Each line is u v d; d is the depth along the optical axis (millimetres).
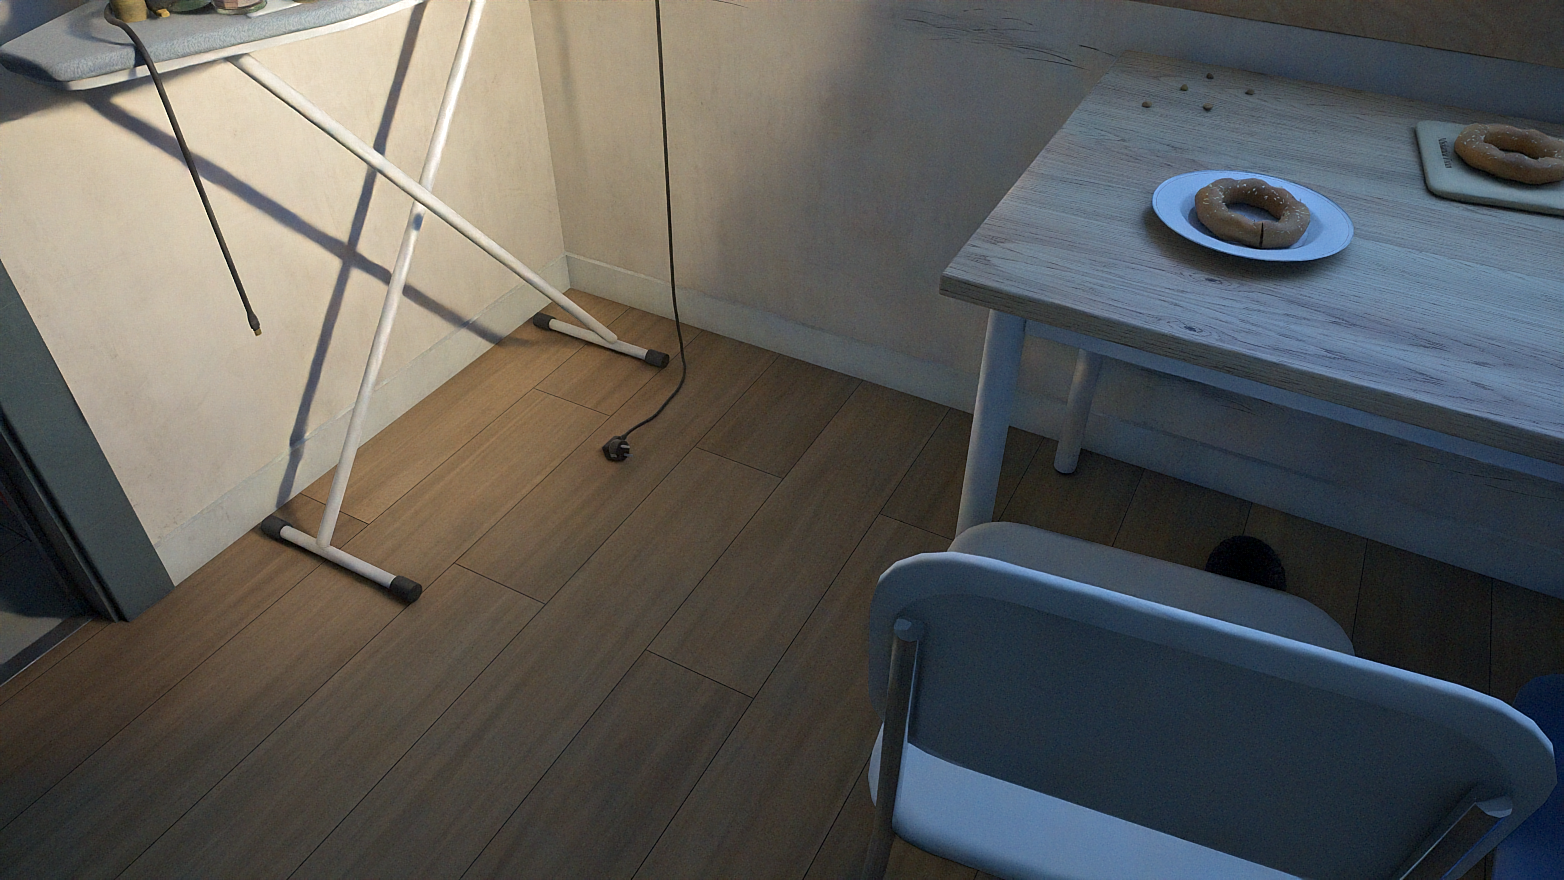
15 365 1368
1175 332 961
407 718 1510
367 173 1806
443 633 1631
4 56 1098
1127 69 1465
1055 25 1583
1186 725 644
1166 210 1107
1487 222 1128
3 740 1477
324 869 1335
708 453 1965
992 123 1718
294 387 1808
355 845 1360
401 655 1597
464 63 1676
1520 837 882
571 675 1571
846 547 1779
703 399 2092
